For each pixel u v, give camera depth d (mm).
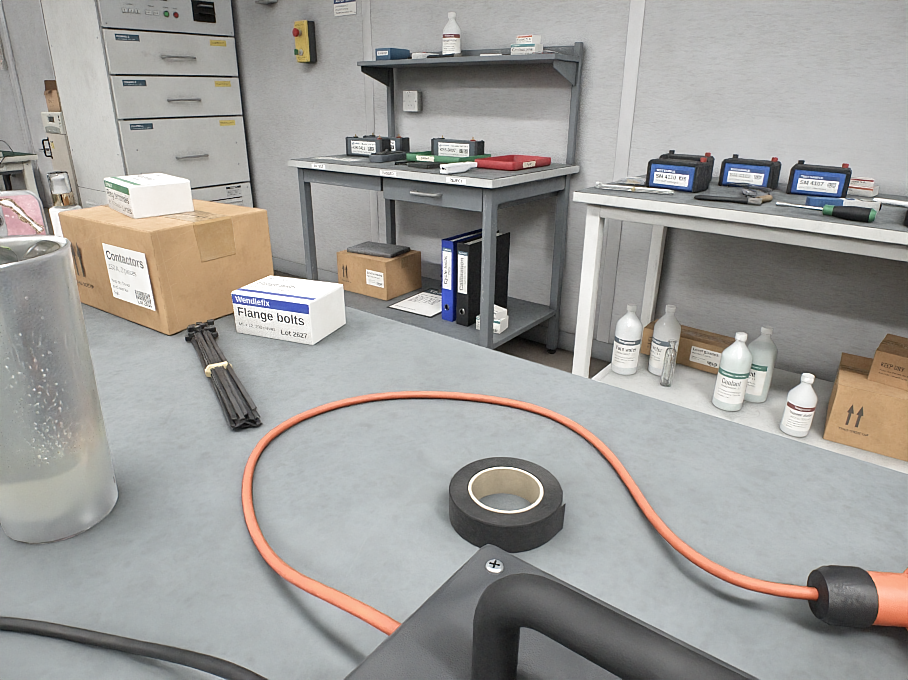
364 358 553
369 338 599
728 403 1709
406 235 2911
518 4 2195
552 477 350
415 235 2875
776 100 1785
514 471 358
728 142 1907
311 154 3153
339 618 275
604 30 2035
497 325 2162
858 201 1355
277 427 424
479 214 2605
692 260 2098
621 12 1982
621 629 120
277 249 3602
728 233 1401
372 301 2498
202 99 3149
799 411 1558
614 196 1519
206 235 607
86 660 249
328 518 342
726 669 111
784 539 326
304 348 573
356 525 337
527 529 312
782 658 254
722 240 2014
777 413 1710
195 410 458
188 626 269
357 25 2694
